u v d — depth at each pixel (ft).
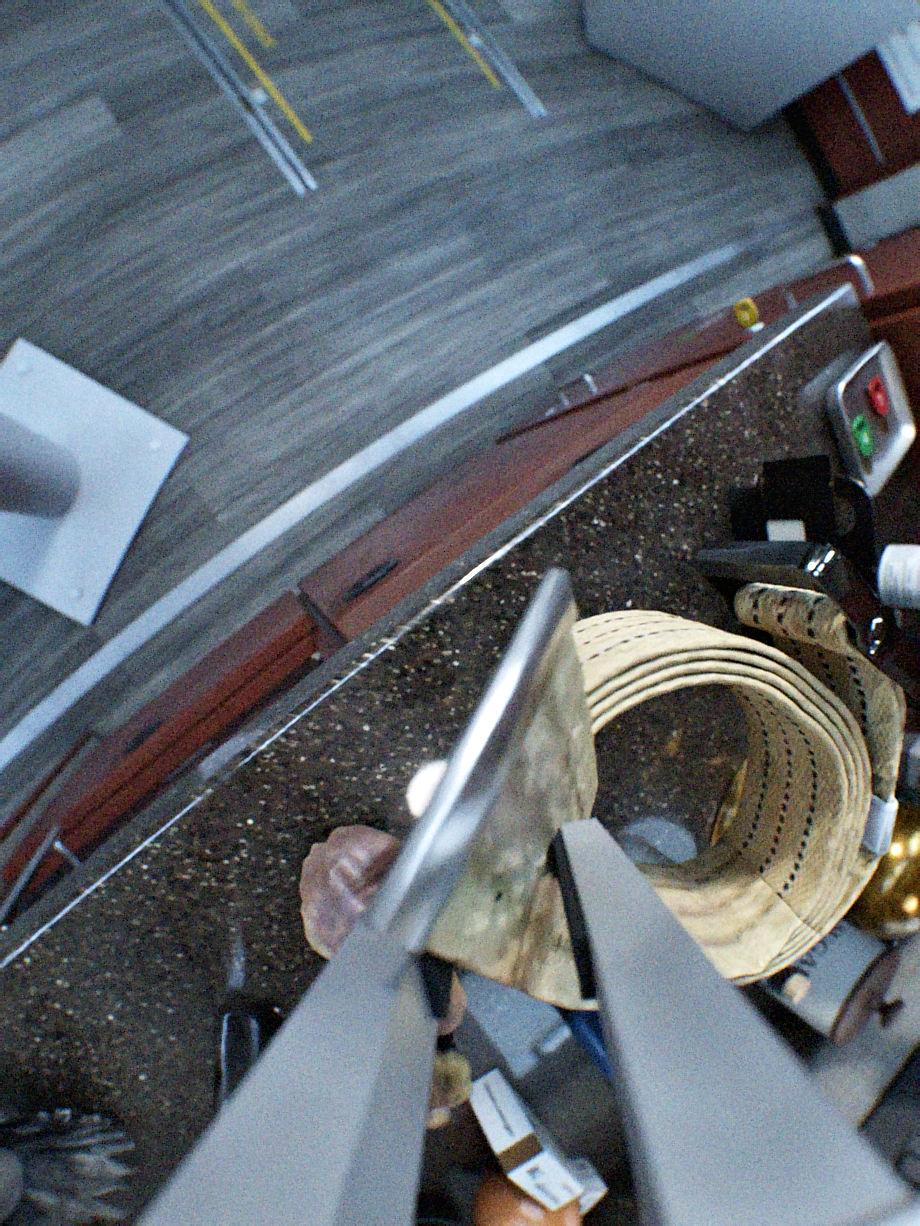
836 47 3.079
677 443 0.839
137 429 2.883
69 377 2.654
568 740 0.280
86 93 2.301
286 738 0.647
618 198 4.057
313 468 3.401
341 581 1.962
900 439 1.127
